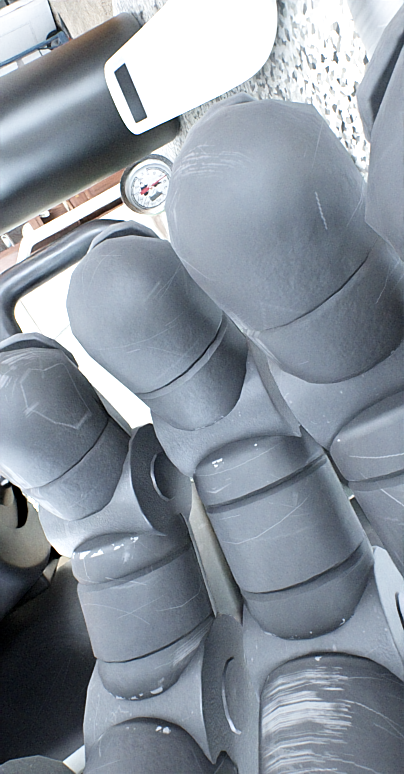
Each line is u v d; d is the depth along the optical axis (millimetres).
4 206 301
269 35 170
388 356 57
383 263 51
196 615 88
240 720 88
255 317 54
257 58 173
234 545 82
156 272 67
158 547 88
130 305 66
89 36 293
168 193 52
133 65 236
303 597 76
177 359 71
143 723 81
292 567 76
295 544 77
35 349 83
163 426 87
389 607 77
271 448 79
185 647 85
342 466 66
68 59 287
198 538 265
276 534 77
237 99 55
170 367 71
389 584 83
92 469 82
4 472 80
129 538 87
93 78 287
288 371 63
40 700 212
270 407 77
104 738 82
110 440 85
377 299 52
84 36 295
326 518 78
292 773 65
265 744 72
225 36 176
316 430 65
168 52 207
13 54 4496
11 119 281
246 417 79
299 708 69
